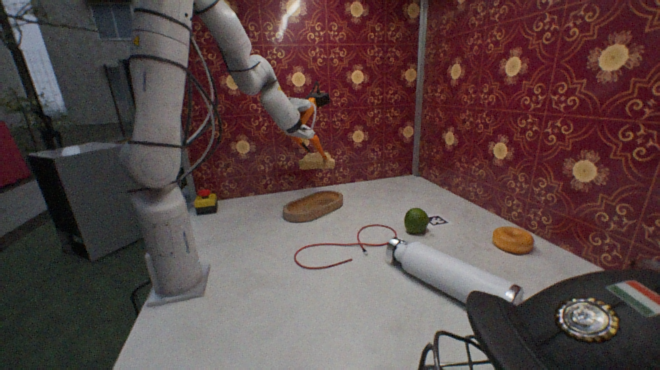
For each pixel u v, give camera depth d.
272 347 0.486
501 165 0.879
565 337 0.233
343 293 0.606
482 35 0.884
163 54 0.489
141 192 0.570
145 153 0.501
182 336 0.516
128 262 2.243
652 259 0.555
